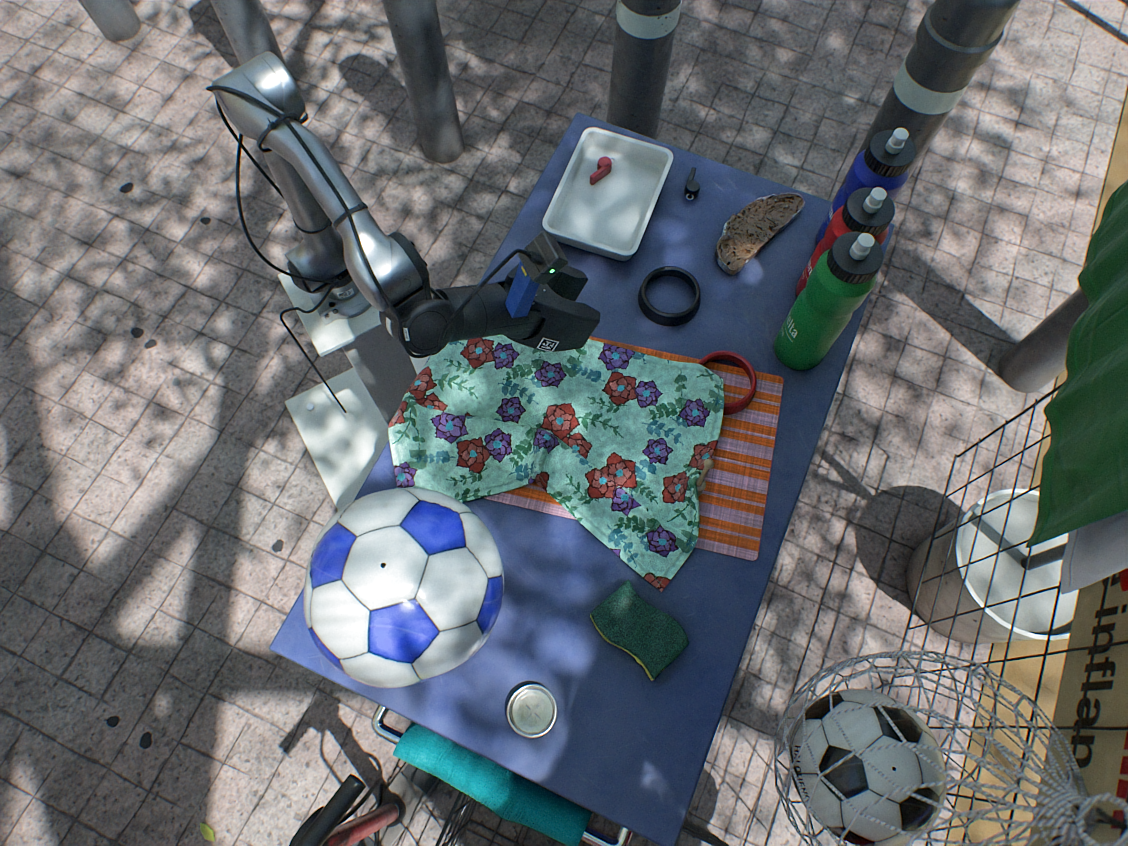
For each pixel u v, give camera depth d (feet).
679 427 3.431
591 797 2.899
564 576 3.204
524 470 3.332
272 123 2.518
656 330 3.633
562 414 3.452
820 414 3.478
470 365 3.545
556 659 3.081
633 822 2.868
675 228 3.846
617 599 3.085
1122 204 2.994
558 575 3.205
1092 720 2.946
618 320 3.652
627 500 3.241
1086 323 2.801
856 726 3.085
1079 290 5.415
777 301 3.694
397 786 5.195
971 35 4.077
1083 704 2.962
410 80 6.289
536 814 3.038
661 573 3.196
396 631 2.426
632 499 3.245
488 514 3.300
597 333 3.626
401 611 2.421
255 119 2.540
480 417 3.449
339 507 5.906
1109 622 3.087
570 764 2.940
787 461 3.394
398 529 2.508
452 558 2.519
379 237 2.696
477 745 2.963
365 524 2.528
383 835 5.087
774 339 3.618
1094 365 2.690
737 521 3.287
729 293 3.709
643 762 2.944
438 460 3.373
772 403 3.490
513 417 3.445
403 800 5.164
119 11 7.463
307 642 3.102
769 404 3.489
